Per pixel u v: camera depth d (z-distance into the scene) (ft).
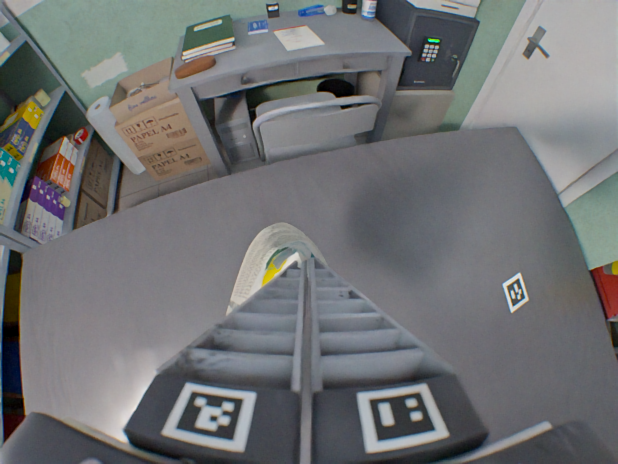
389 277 1.669
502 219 1.776
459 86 3.775
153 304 1.654
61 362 1.440
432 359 0.212
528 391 1.220
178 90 2.689
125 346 1.533
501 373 1.325
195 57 2.792
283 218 1.853
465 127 4.000
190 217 1.889
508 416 1.174
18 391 1.531
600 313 1.332
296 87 5.116
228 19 2.943
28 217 2.335
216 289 1.687
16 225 2.215
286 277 0.479
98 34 2.568
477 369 1.370
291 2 3.225
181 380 0.187
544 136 2.295
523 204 1.818
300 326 0.289
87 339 1.537
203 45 2.646
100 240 1.857
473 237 1.735
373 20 3.174
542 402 1.155
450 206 1.837
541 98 2.114
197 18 3.089
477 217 1.793
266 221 1.851
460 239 1.736
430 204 1.849
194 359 0.235
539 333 1.386
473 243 1.718
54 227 2.906
